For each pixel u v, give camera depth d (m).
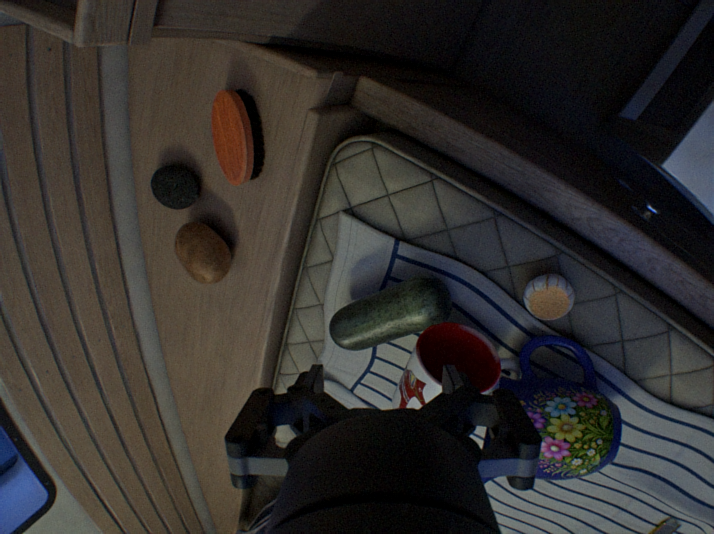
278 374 0.622
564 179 0.384
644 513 0.412
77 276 0.546
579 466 0.301
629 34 0.740
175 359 0.770
